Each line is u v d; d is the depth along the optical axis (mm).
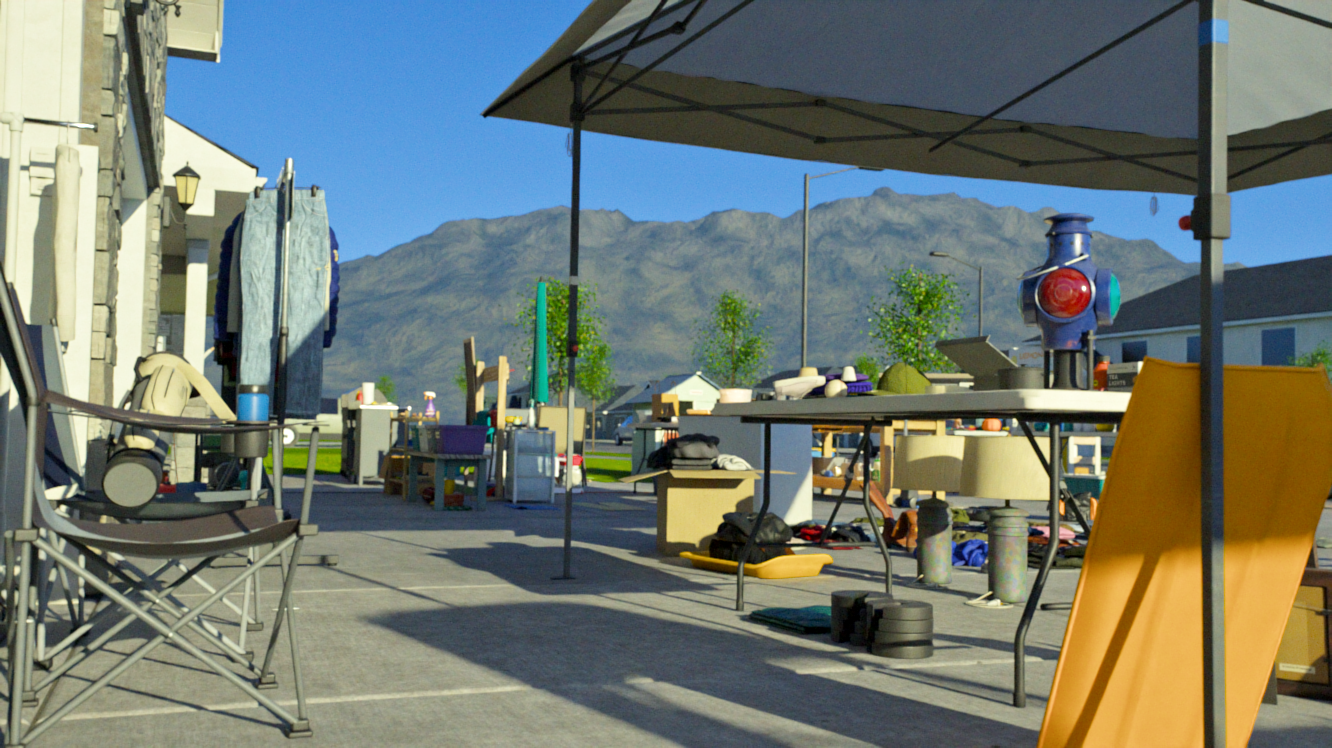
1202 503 1943
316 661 3263
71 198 3822
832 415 4626
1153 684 2124
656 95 5441
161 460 3245
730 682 3079
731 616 4205
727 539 5598
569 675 3128
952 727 2653
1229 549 2054
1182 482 1982
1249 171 6354
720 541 5688
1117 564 2015
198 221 11320
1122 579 2026
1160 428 1943
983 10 5357
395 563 5681
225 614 4058
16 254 3970
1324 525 10022
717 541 5714
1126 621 2060
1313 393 2011
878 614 3531
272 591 4646
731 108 5583
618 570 5554
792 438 8799
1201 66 1975
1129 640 2077
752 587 5026
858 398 3467
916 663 3402
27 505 2281
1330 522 10453
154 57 7988
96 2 4575
